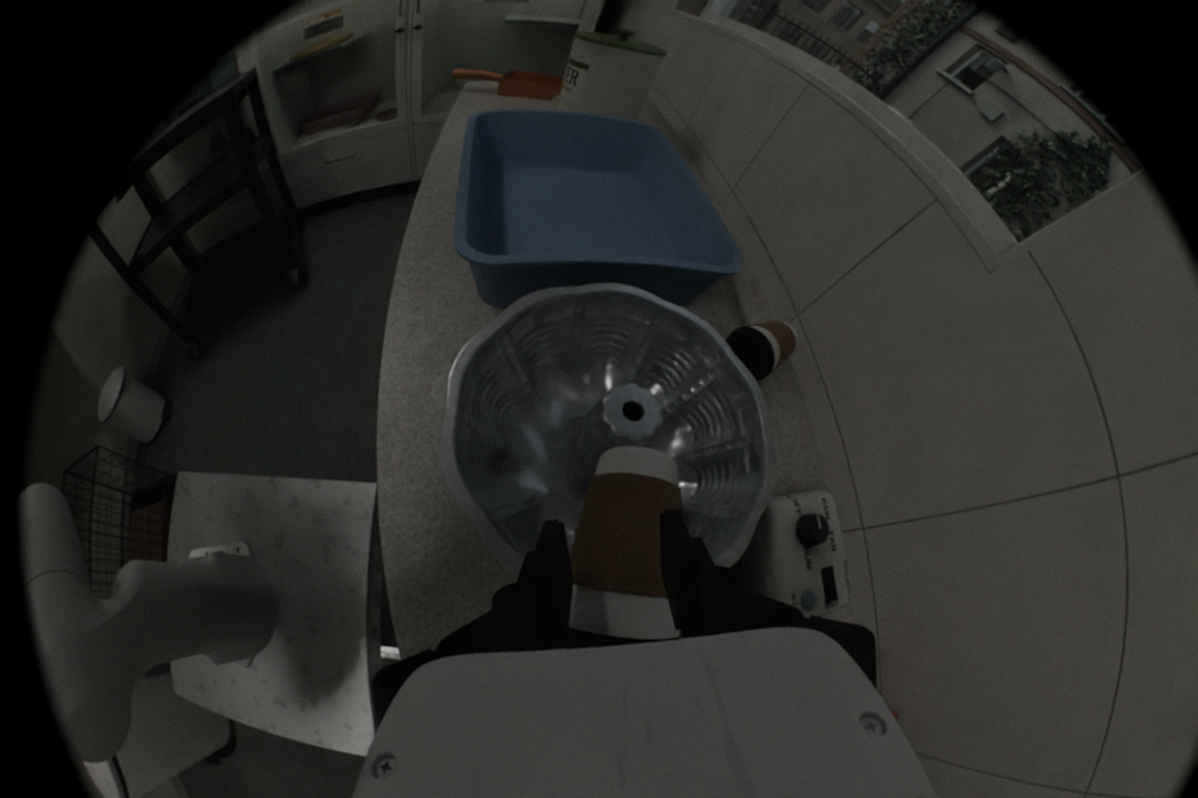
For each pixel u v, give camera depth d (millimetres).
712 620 84
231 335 795
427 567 271
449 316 309
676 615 115
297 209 806
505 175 356
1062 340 123
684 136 498
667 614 162
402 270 297
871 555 371
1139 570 78
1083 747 93
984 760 200
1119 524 99
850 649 78
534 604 96
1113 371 85
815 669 58
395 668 78
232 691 264
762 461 274
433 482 284
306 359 938
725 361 282
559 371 307
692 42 320
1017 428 187
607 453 183
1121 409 86
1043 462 168
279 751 682
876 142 196
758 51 229
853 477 385
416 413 286
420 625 261
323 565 360
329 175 779
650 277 319
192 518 277
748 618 83
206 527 288
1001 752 183
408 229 305
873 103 196
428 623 264
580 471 287
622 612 153
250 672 286
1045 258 107
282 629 322
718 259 349
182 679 218
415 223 308
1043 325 136
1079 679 121
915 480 304
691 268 300
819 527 301
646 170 408
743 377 279
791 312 421
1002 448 205
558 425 317
